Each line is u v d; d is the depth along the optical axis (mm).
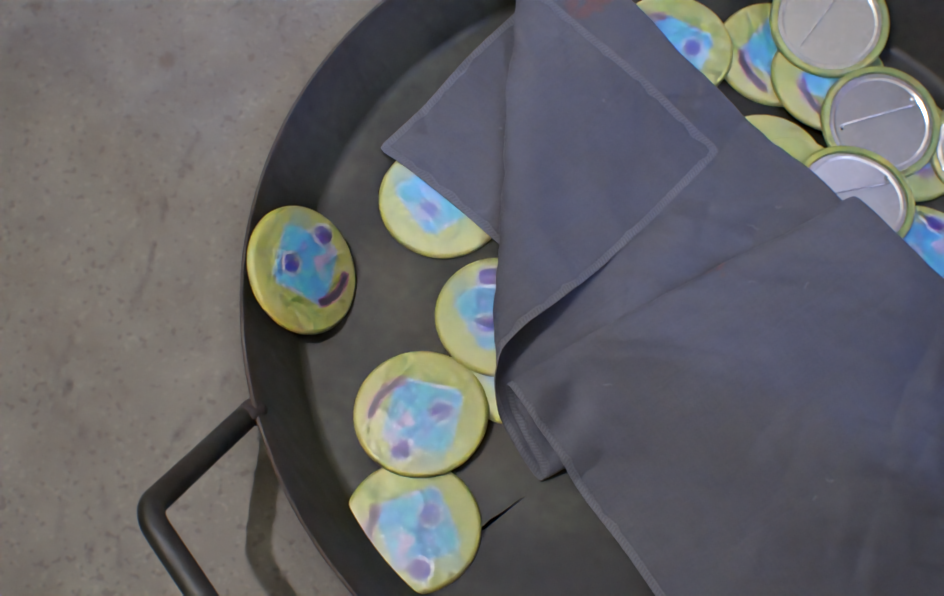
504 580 585
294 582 582
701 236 630
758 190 638
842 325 605
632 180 639
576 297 616
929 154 655
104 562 580
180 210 637
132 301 620
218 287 625
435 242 631
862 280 608
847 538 586
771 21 670
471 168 644
